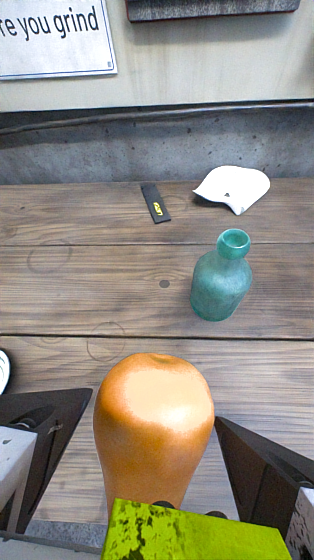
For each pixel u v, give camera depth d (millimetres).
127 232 462
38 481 64
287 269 392
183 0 286
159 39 329
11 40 331
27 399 77
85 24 315
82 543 818
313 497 53
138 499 88
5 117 444
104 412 94
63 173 553
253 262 404
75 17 309
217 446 259
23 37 328
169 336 339
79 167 537
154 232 459
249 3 287
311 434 261
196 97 391
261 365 306
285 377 296
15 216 509
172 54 343
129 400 92
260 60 346
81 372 312
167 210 495
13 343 341
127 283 392
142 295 377
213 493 237
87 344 334
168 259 417
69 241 456
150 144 483
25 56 347
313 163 511
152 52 341
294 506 56
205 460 253
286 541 55
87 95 393
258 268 396
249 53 339
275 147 481
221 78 366
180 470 88
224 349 320
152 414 88
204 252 423
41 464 63
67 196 541
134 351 325
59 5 300
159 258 420
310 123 438
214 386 294
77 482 247
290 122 437
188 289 379
